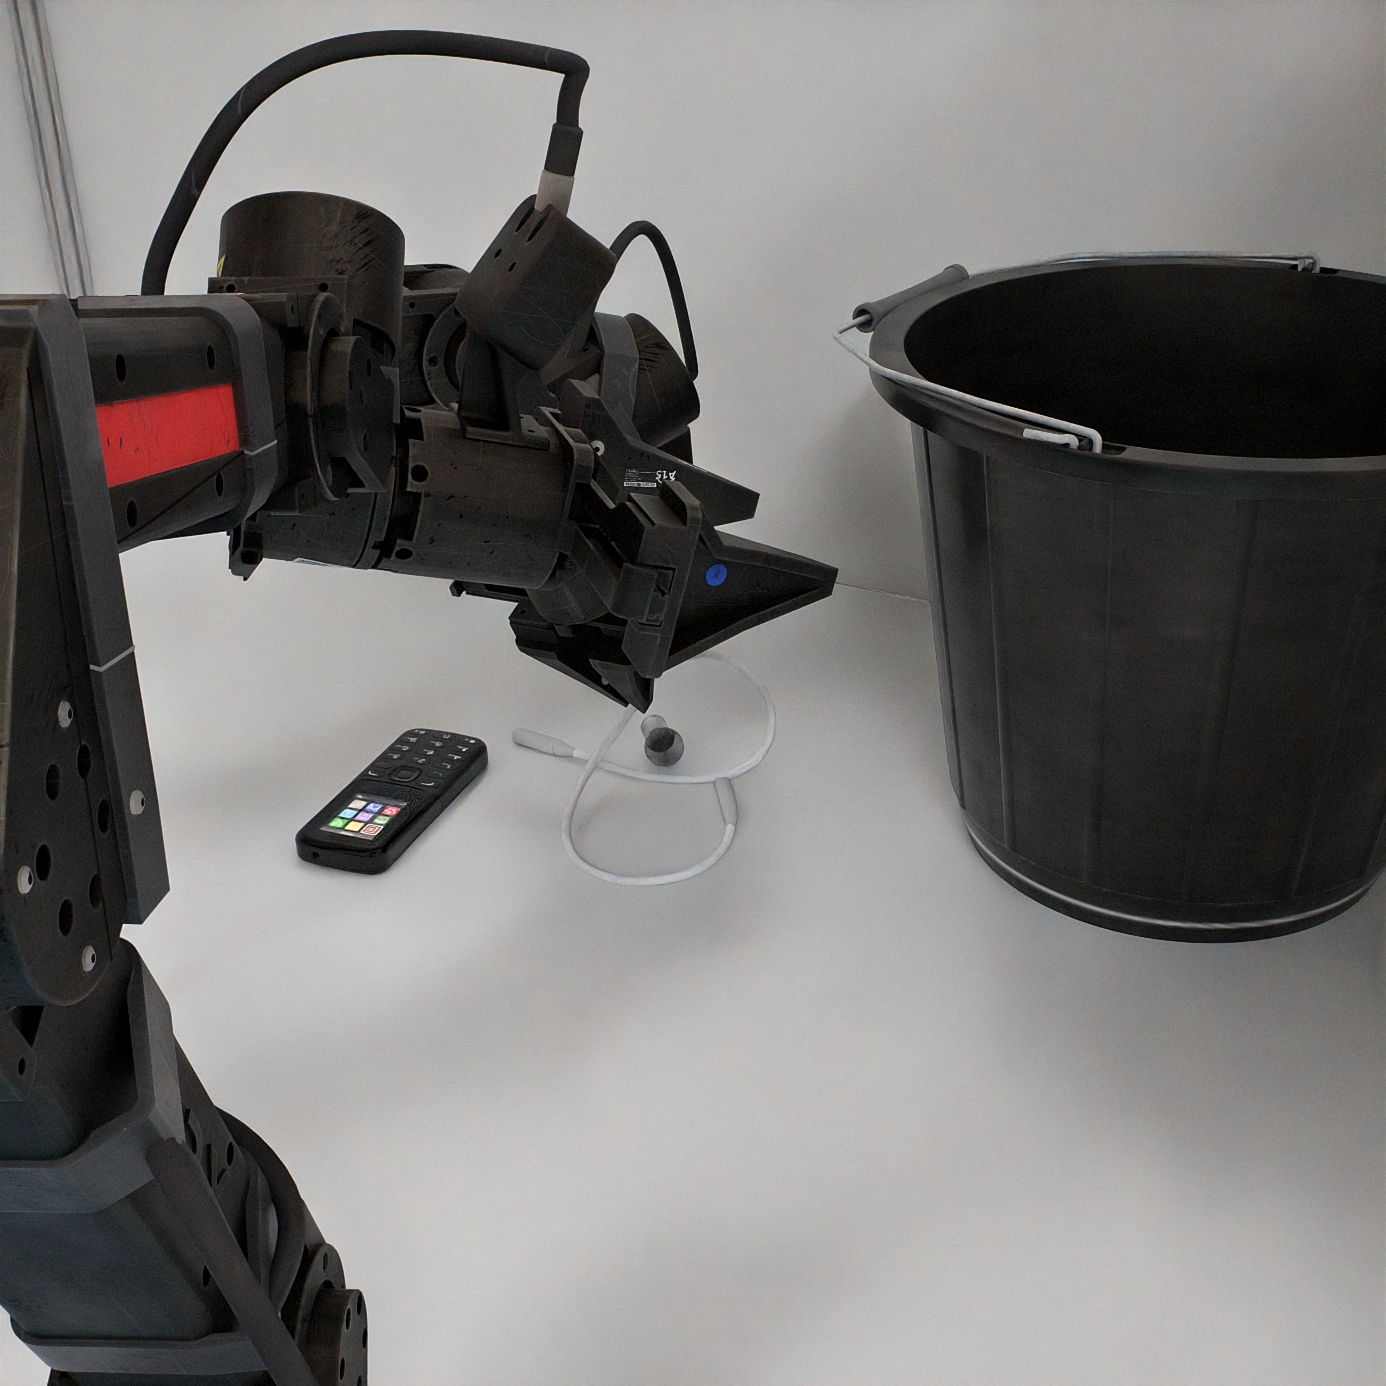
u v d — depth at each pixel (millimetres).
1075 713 823
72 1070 344
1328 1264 694
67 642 301
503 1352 666
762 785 1024
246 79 1339
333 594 1270
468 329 599
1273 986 849
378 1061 817
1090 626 793
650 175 1204
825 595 642
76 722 305
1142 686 797
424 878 948
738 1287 692
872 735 1072
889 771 1035
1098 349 996
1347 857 857
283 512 499
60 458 296
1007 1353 660
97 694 313
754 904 920
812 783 1025
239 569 590
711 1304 685
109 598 313
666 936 897
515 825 993
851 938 892
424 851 971
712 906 919
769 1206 730
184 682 1155
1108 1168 744
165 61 1371
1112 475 727
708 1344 668
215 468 432
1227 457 721
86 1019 351
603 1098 791
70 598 303
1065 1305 680
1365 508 733
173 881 951
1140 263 987
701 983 863
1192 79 1006
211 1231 359
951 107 1081
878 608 1228
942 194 1108
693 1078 801
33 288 1484
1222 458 720
